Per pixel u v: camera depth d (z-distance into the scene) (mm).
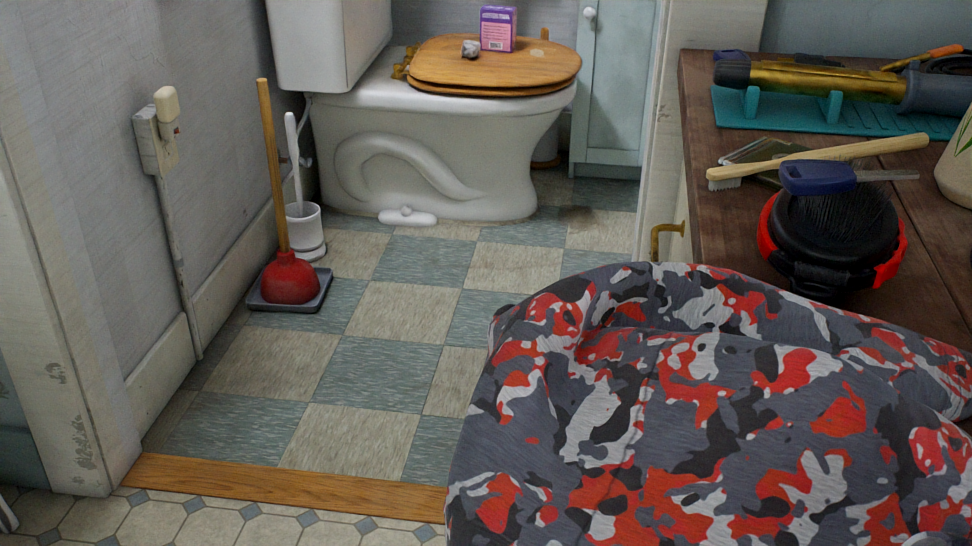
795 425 380
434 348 1896
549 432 421
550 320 445
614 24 2331
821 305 480
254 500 1522
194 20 1738
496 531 382
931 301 544
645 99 2421
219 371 1824
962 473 390
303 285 2013
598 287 466
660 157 1035
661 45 985
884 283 561
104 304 1508
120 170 1520
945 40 939
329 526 1478
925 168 705
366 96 2129
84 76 1396
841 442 377
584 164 2596
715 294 476
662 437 408
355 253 2230
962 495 389
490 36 2212
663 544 376
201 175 1823
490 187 2312
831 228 504
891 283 561
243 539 1454
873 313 533
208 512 1502
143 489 1546
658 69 1000
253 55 2032
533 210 2395
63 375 1380
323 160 2357
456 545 392
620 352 446
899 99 776
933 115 789
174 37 1666
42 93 1252
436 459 1613
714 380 405
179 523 1482
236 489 1541
